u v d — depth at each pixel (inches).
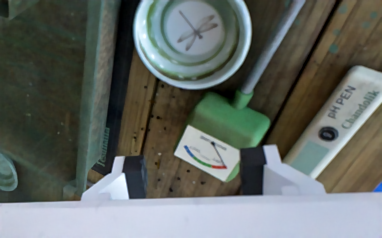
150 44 14.64
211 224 5.76
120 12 15.17
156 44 14.61
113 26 15.03
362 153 12.83
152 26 14.30
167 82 14.74
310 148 13.14
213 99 14.34
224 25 12.83
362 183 13.38
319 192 6.02
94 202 6.95
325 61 11.97
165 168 18.62
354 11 10.85
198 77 14.13
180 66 14.53
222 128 13.98
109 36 15.15
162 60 14.75
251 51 13.14
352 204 5.30
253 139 13.54
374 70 11.34
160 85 16.13
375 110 11.90
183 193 18.83
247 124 13.61
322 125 12.50
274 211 5.60
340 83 11.65
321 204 5.45
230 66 12.98
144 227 6.11
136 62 16.21
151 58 14.78
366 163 12.93
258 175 7.09
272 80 13.26
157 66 14.79
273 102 13.67
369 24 10.81
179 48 14.27
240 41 12.51
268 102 13.78
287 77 12.91
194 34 13.63
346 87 11.48
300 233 5.20
